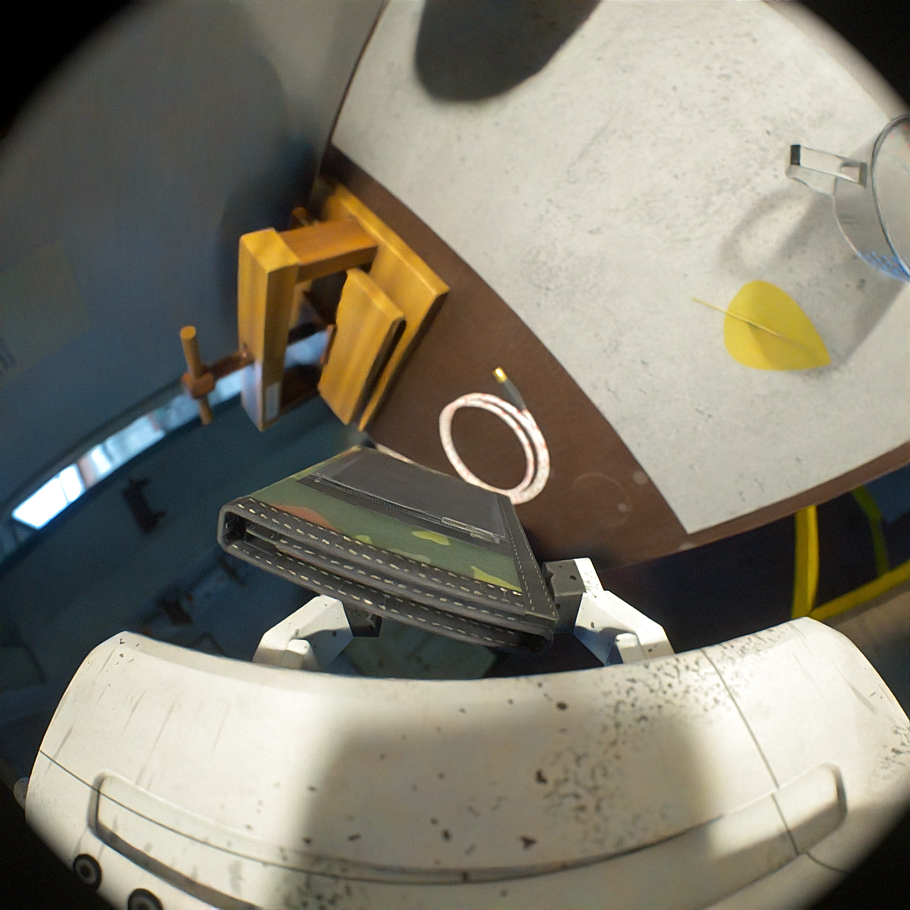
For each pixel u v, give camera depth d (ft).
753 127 0.316
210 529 3.881
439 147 0.693
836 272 0.359
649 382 0.727
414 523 0.388
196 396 0.892
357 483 0.440
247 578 7.348
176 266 0.970
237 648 6.607
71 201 0.443
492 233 0.762
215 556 4.305
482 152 0.647
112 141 0.413
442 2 0.411
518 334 0.885
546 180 0.613
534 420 1.003
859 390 0.416
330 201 0.930
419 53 0.538
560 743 0.167
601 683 0.201
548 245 0.700
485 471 1.257
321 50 0.598
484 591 0.292
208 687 0.186
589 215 0.608
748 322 0.521
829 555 2.582
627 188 0.530
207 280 1.151
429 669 7.215
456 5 0.408
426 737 0.174
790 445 0.568
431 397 1.230
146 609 3.537
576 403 0.886
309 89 0.719
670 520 0.872
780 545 2.987
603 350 0.760
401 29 0.502
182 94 0.456
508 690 0.204
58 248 0.505
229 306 1.376
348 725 0.178
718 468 0.710
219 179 0.812
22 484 0.873
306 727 0.174
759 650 0.195
